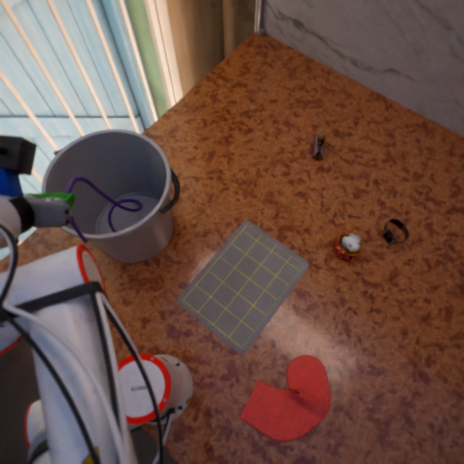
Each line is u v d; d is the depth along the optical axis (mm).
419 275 931
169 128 1127
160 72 1391
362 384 825
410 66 1051
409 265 942
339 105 1164
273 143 1103
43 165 1469
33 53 938
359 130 1123
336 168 1065
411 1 923
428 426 790
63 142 1483
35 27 1125
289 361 845
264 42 1284
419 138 1110
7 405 1496
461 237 974
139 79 1513
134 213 1000
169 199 832
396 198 1024
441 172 1059
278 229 984
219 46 1611
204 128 1127
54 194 600
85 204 920
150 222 764
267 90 1191
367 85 1192
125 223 987
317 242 969
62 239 973
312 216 1001
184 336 869
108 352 363
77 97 1407
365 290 915
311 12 1124
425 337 867
